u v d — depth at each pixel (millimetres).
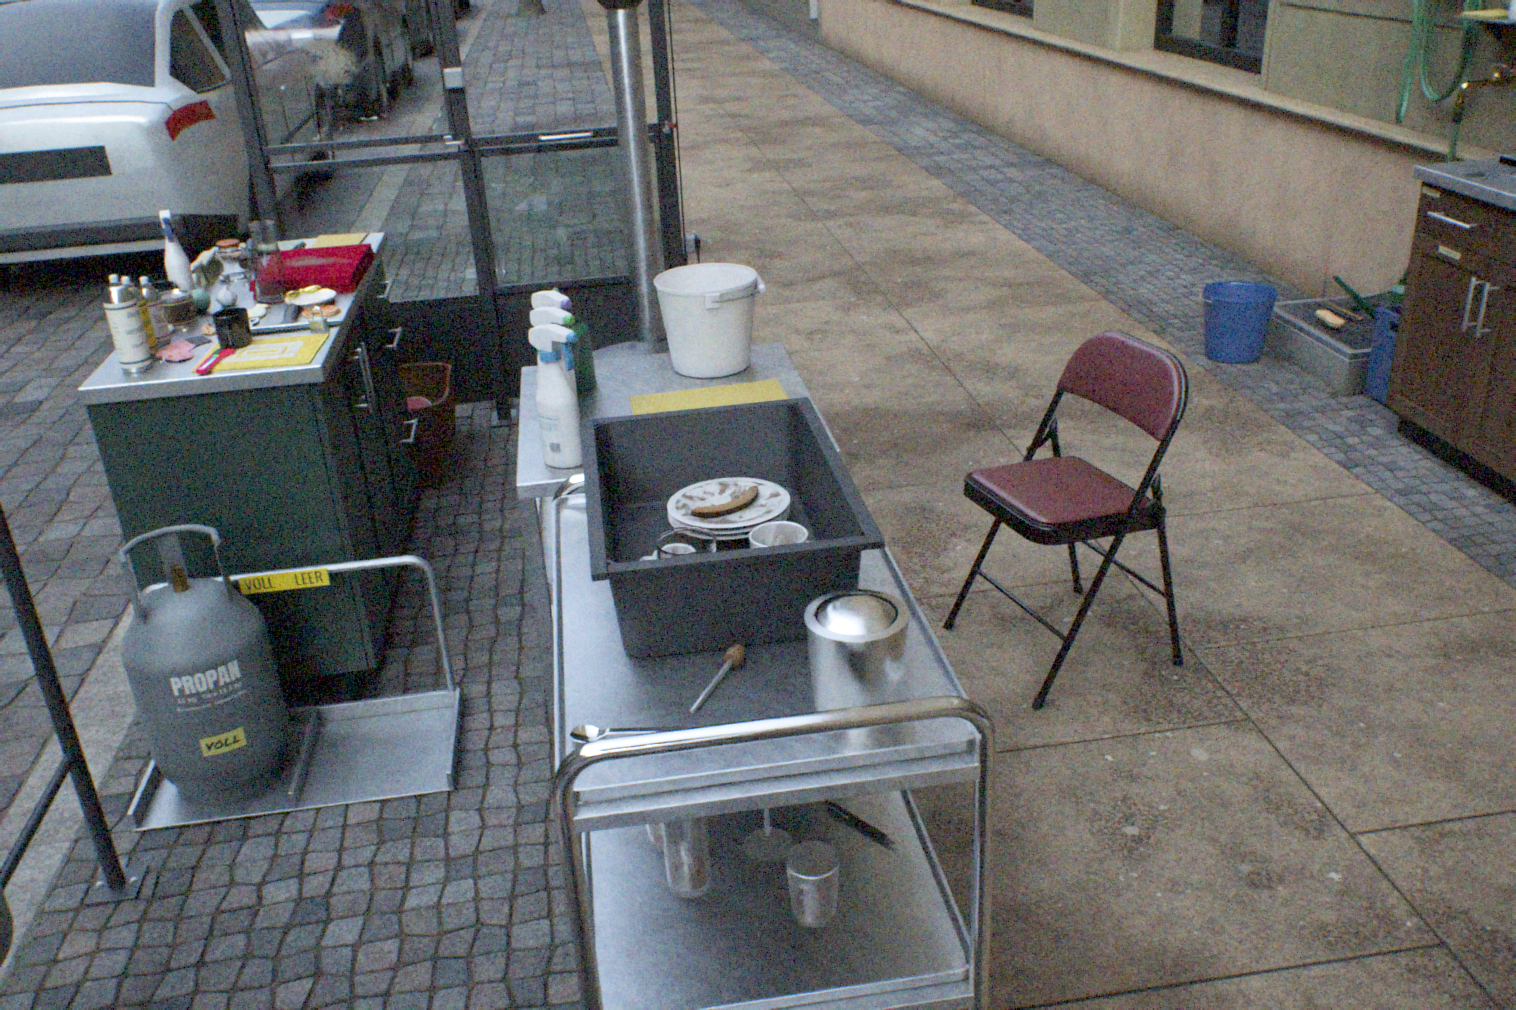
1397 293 4810
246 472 2988
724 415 2088
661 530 2034
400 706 3222
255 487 3005
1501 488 3968
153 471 2957
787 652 1697
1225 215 6602
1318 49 5680
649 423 2076
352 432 3302
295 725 3204
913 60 12140
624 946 1720
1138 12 7658
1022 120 9401
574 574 1926
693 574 1647
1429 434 4285
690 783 1457
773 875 1828
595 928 1753
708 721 1566
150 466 2951
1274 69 6049
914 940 1701
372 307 3774
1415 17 4630
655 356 2813
